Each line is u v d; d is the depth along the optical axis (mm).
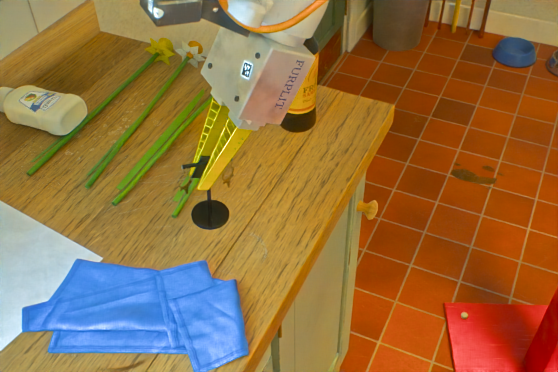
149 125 1030
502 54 2783
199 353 723
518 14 2895
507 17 2907
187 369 712
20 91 1024
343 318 1419
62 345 733
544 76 2728
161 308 766
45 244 847
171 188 923
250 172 947
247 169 952
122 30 1342
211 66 673
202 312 752
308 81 949
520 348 1753
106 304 772
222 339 730
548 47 2895
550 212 2145
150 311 761
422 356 1752
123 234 859
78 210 893
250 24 568
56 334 744
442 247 2036
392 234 2078
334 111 1054
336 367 1511
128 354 726
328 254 1129
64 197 911
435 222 2115
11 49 1069
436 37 2965
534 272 1961
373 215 1184
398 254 2016
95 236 857
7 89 1033
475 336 1782
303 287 1032
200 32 1640
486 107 2574
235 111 640
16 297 784
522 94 2637
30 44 1090
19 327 753
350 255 1271
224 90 655
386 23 2796
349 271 1310
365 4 2941
